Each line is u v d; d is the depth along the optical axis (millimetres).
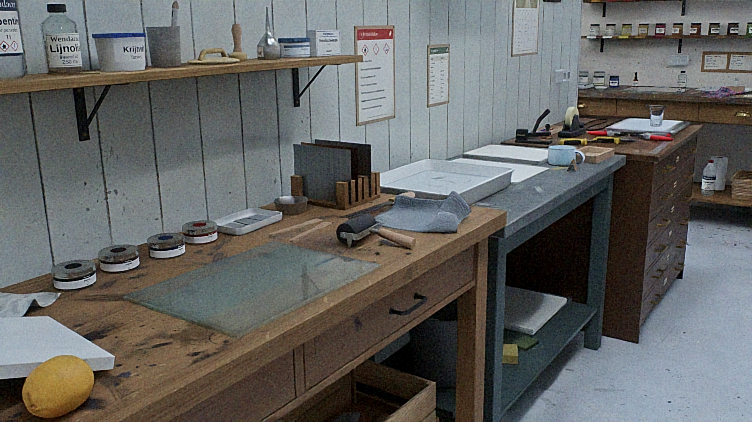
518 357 2506
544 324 2779
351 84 2209
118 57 1359
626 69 5356
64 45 1266
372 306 1406
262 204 1940
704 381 2704
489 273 1961
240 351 1050
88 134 1459
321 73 2078
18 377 889
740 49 4880
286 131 1983
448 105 2761
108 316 1189
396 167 2500
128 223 1578
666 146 2992
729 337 3075
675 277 3600
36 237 1397
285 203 1876
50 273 1404
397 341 2676
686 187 3517
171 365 1010
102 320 1172
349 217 1726
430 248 1520
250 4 1800
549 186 2294
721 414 2473
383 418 2025
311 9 2001
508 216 1946
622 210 2940
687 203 3602
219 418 1079
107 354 987
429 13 2547
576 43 3915
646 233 2903
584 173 2483
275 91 1922
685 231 3668
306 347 1241
